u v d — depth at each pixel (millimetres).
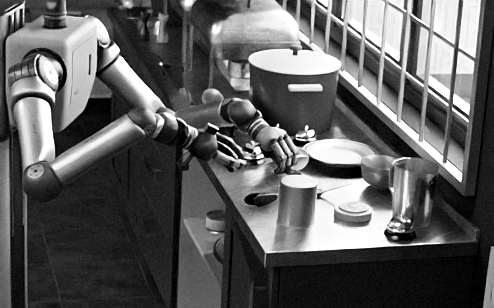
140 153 5008
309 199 3314
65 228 5478
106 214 5651
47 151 3239
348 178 3701
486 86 3237
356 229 3343
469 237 3328
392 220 3305
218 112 3765
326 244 3241
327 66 4021
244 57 4354
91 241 5363
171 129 3278
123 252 5276
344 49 4259
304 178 3359
